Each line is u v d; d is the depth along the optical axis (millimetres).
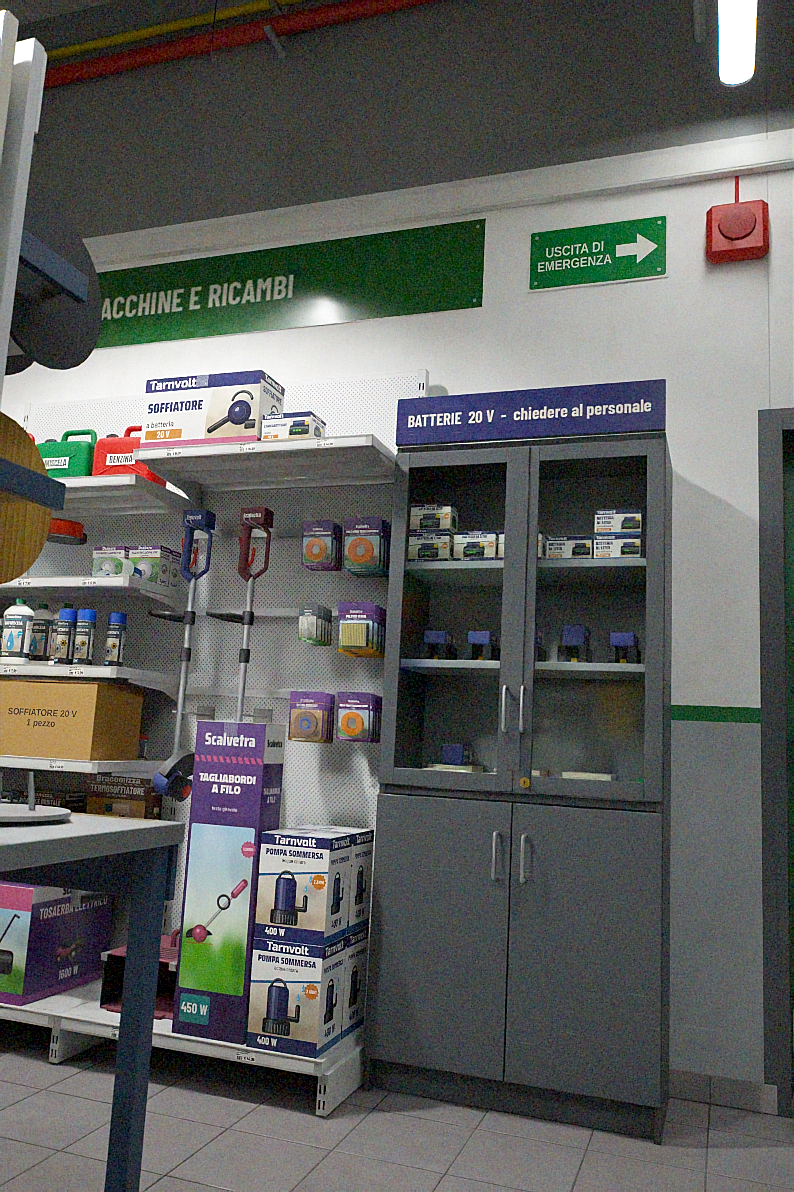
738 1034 2832
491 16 3701
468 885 2768
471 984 2718
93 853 1372
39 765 3158
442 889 2791
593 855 2666
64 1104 2578
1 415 1387
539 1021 2640
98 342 4073
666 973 2755
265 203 3910
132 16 4331
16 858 1223
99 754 3160
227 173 4001
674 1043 2886
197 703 3539
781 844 2873
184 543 3455
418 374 3459
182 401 3248
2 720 3255
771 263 3180
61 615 3309
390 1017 2779
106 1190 1469
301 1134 2462
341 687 3357
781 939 2831
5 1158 2241
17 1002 2949
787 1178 2350
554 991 2640
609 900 2632
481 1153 2404
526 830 2739
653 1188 2258
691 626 3072
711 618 3055
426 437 3047
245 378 3180
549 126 3538
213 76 4114
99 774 3503
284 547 3526
